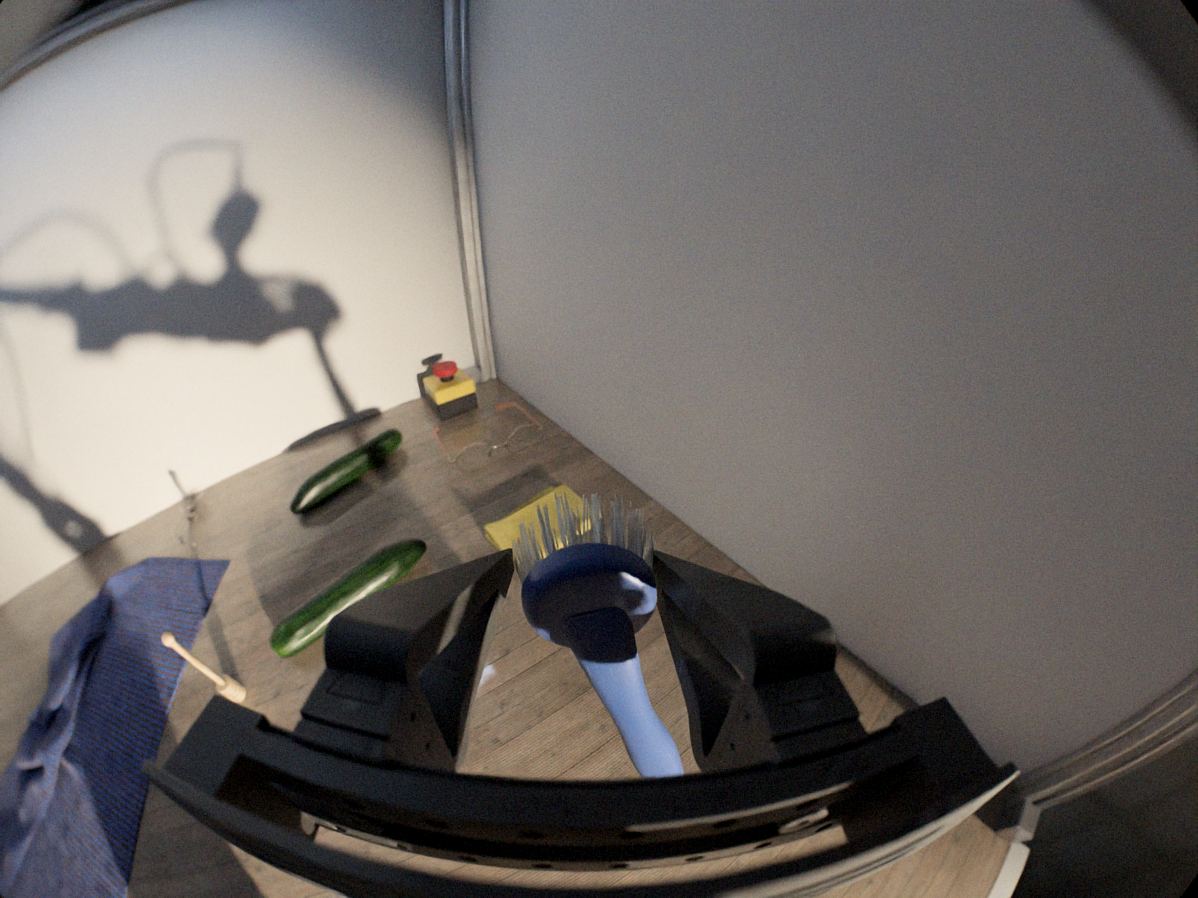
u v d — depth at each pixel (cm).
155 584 31.1
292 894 11.6
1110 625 9.2
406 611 7.4
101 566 30.7
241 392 46.7
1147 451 7.2
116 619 25.2
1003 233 11.4
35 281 15.1
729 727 7.0
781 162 20.0
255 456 52.3
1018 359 13.2
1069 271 9.1
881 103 13.1
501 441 57.2
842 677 27.7
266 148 32.6
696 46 19.2
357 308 53.9
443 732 8.2
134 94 14.6
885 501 23.4
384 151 43.6
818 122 16.6
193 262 33.5
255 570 36.2
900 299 18.1
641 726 13.2
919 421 19.7
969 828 13.0
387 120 41.1
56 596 23.3
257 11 19.1
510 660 31.1
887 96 12.6
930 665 22.4
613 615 11.2
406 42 34.9
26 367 17.6
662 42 20.8
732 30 16.6
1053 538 13.1
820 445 26.7
